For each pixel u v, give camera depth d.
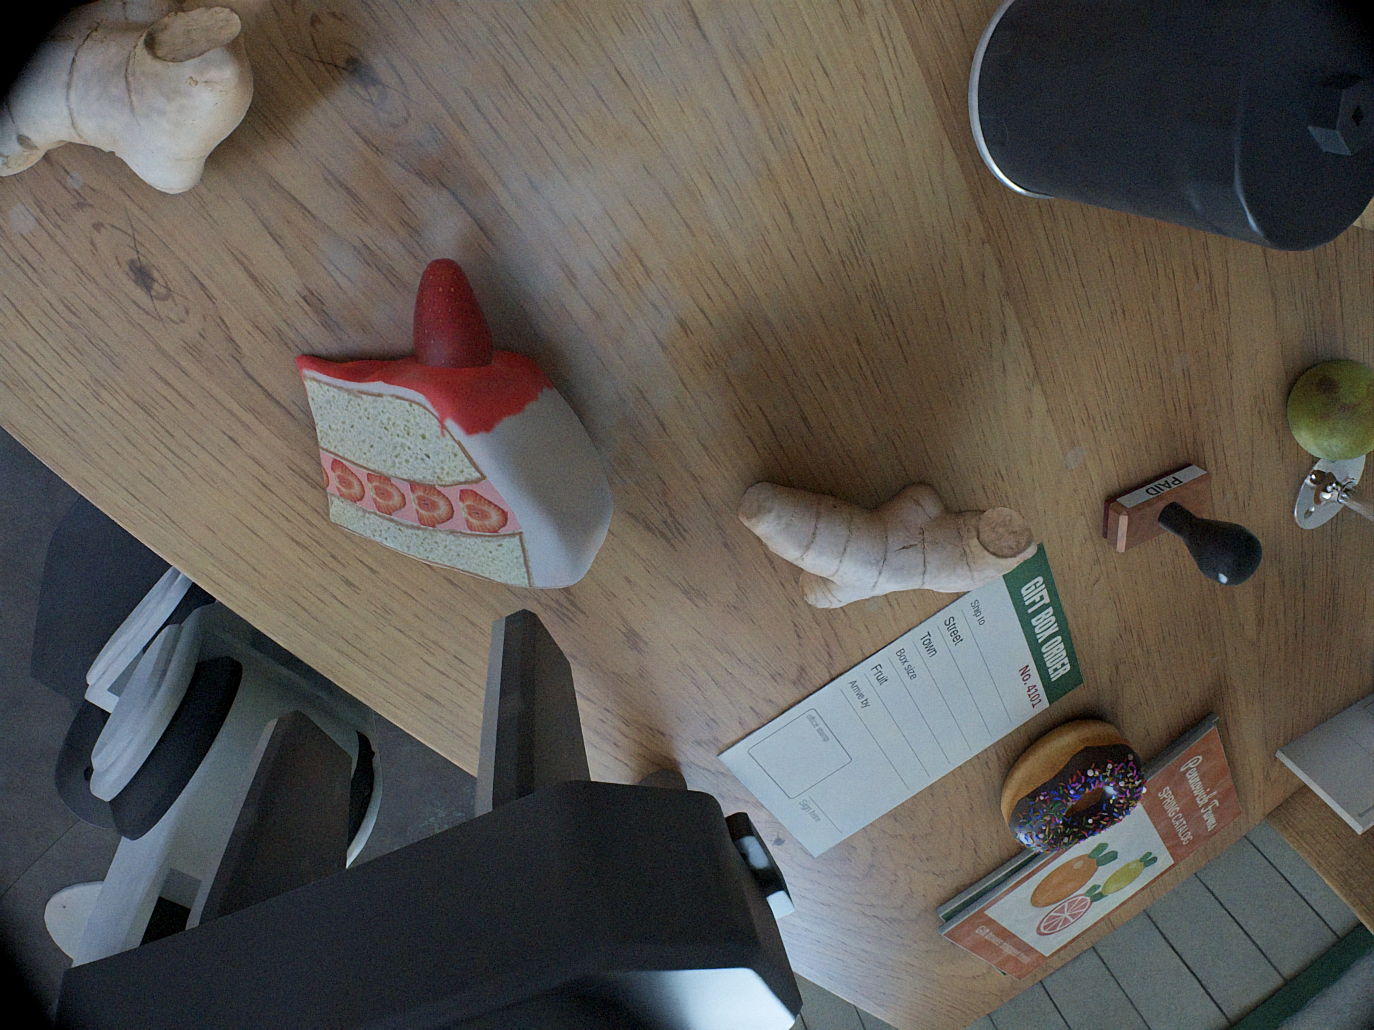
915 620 0.392
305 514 0.268
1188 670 0.507
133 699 0.455
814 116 0.249
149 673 0.469
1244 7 0.145
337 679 0.307
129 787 0.426
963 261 0.294
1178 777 0.561
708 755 0.399
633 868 0.084
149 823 0.425
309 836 0.133
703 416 0.295
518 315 0.255
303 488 0.263
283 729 0.144
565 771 0.126
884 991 0.631
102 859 1.224
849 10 0.234
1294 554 0.478
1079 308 0.322
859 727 0.422
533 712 0.123
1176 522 0.372
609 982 0.075
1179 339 0.348
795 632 0.371
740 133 0.246
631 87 0.229
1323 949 0.835
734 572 0.340
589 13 0.214
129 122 0.158
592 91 0.226
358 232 0.227
